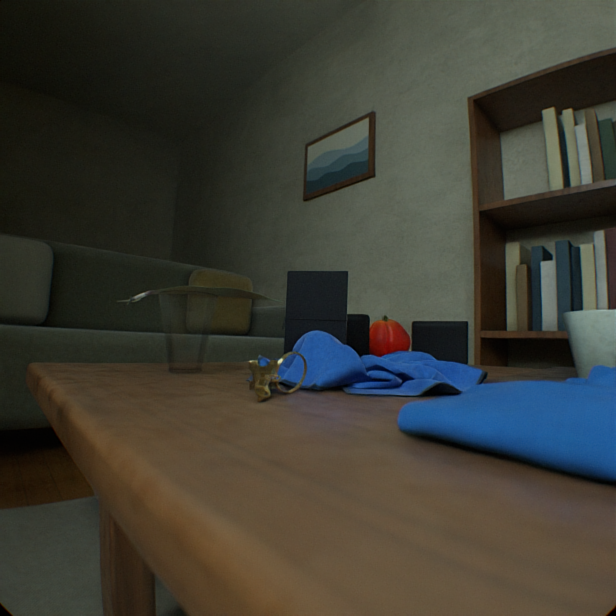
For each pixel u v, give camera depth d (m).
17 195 2.721
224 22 2.188
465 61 1.516
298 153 2.304
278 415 0.200
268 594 0.061
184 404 0.218
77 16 2.050
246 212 2.681
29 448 1.105
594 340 0.264
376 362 0.320
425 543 0.074
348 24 2.082
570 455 0.108
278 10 2.092
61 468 0.978
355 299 1.854
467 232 1.462
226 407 0.216
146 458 0.120
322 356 0.324
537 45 1.288
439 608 0.053
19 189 2.731
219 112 3.182
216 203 3.034
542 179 1.264
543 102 1.159
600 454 0.101
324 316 0.526
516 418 0.130
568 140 1.018
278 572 0.064
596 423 0.110
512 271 1.147
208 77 2.734
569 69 0.982
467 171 1.482
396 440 0.158
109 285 1.749
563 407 0.127
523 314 1.070
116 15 2.082
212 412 0.200
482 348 1.127
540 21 1.277
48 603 0.432
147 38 2.305
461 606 0.053
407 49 1.751
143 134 3.470
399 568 0.065
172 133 3.570
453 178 1.526
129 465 0.118
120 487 0.117
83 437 0.160
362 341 0.623
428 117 1.637
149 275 1.889
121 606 0.339
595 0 1.103
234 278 2.071
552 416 0.123
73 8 1.977
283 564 0.066
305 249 2.168
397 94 1.777
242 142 2.827
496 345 1.215
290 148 2.370
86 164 3.102
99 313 1.712
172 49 2.422
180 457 0.124
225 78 2.747
